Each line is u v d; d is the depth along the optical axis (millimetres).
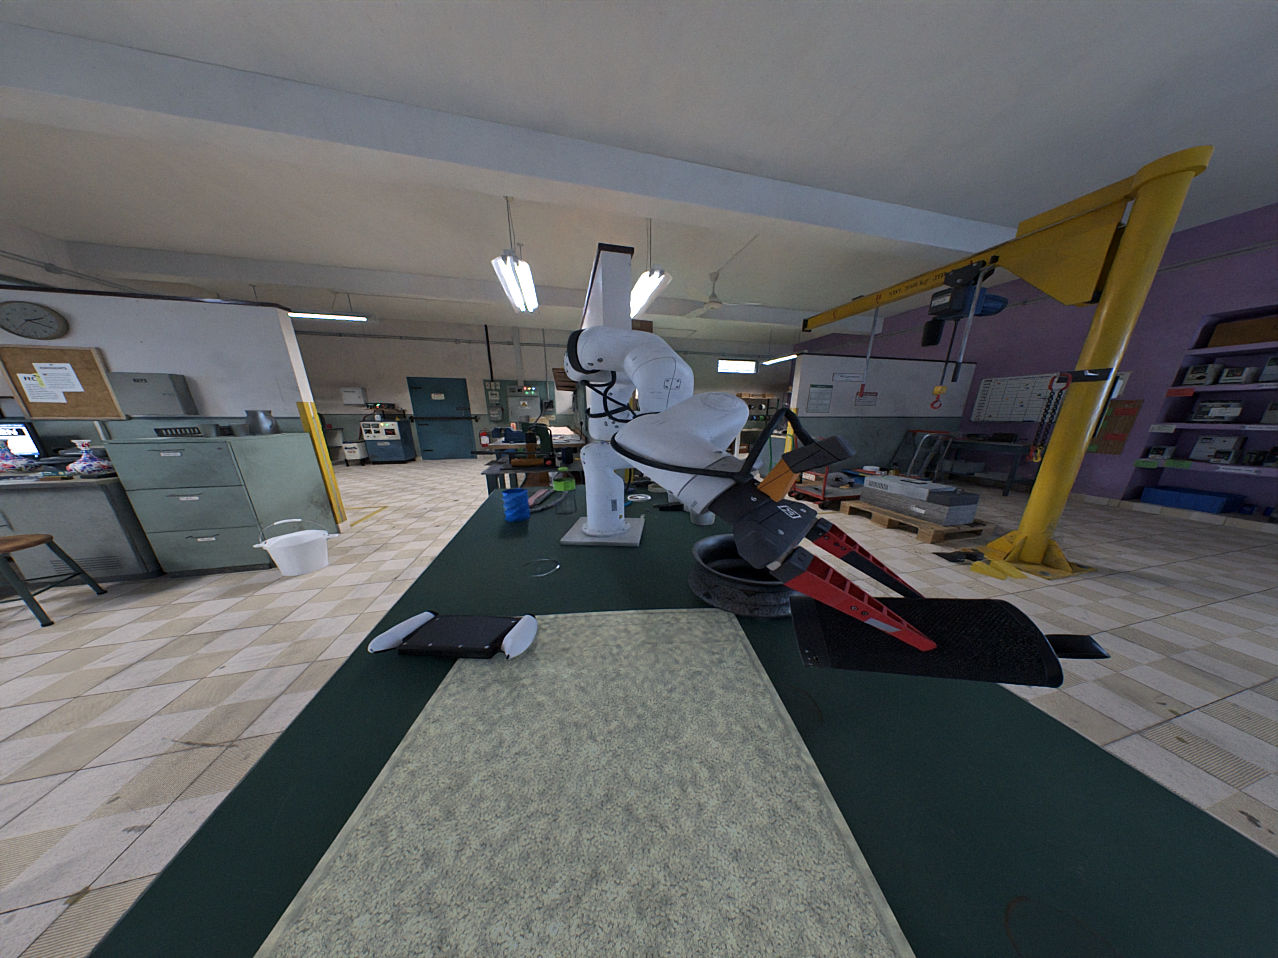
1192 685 1106
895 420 4179
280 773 288
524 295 2991
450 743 312
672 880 221
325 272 3544
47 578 1522
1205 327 2798
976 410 4269
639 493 1297
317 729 328
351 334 5456
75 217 2670
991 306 2266
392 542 2298
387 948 192
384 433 5561
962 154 1992
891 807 265
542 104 1678
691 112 1720
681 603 548
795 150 1966
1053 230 1837
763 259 3358
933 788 278
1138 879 224
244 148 1687
